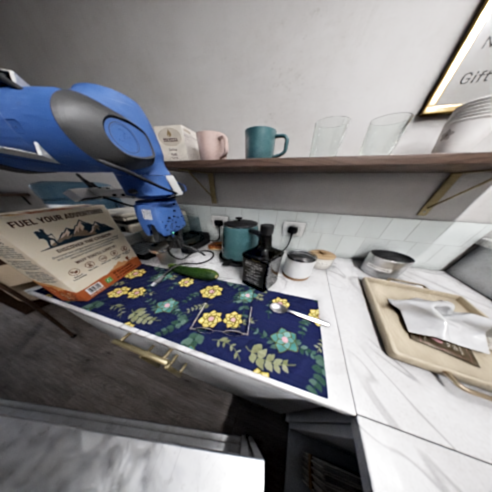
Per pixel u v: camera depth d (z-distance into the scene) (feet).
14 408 1.886
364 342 0.940
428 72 0.998
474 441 0.579
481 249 1.485
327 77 1.134
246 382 1.197
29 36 1.521
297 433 1.820
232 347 0.893
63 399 2.233
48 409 1.902
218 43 1.185
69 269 1.077
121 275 1.510
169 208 1.028
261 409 2.174
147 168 0.779
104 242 1.319
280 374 0.770
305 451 1.697
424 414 0.645
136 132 0.603
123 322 1.038
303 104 1.260
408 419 0.630
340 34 1.005
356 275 1.652
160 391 2.340
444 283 1.544
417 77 1.022
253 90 1.294
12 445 0.790
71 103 0.428
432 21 0.890
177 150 1.401
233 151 1.638
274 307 1.179
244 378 1.110
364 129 1.248
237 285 1.444
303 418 1.464
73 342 3.026
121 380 2.461
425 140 1.189
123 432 1.722
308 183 1.622
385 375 0.776
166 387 2.388
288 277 1.549
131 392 2.322
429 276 1.662
